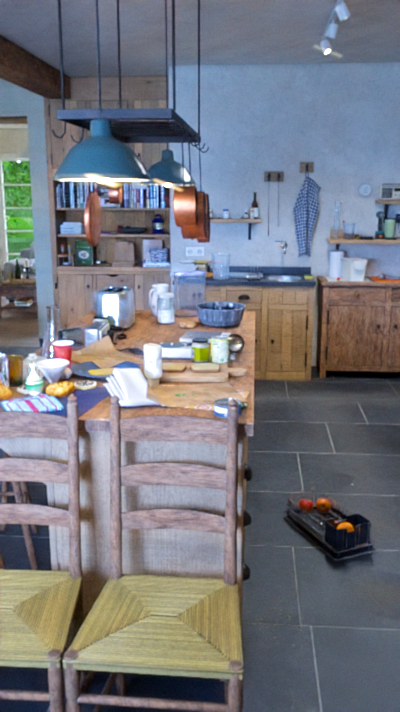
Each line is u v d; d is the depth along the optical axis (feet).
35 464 6.966
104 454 7.143
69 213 23.882
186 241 20.826
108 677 7.714
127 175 6.644
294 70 19.497
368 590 9.388
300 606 9.028
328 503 11.198
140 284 22.898
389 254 20.447
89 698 5.876
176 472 6.870
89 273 22.948
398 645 8.251
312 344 21.242
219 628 6.163
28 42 16.620
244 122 19.920
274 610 8.942
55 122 21.925
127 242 23.009
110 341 9.928
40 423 6.910
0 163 39.878
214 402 7.068
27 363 8.394
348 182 20.073
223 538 7.254
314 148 19.932
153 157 21.934
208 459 7.066
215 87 19.765
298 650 8.163
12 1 13.031
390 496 12.276
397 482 12.865
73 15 14.073
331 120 19.723
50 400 7.449
